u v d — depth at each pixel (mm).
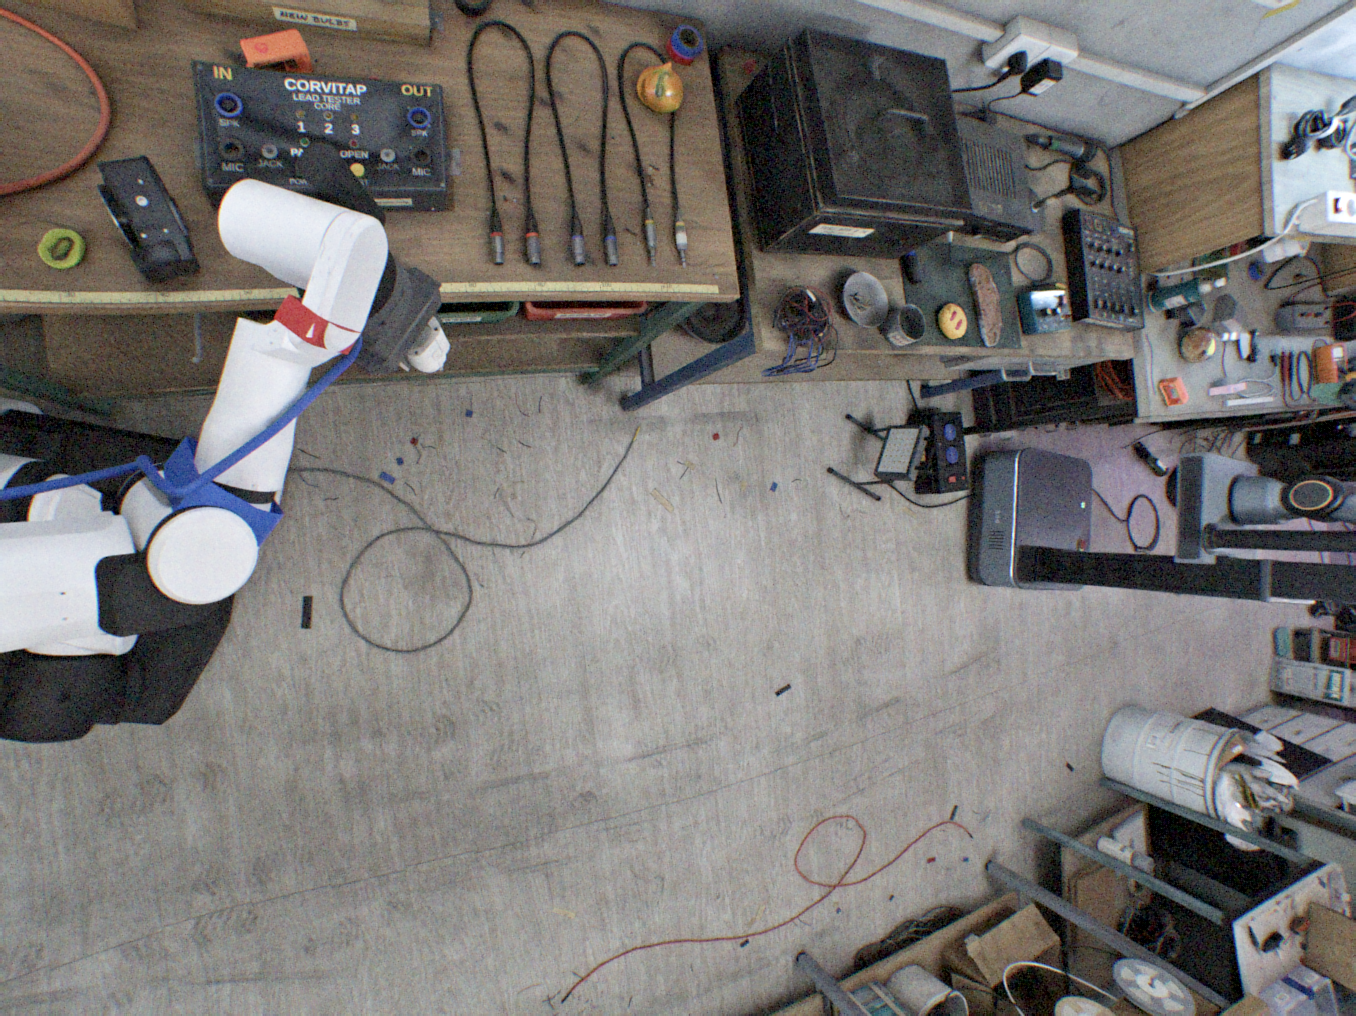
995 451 2305
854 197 919
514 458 1739
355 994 1545
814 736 2089
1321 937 1867
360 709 1577
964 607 2352
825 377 1880
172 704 1274
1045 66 1124
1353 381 1426
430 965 1618
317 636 1542
